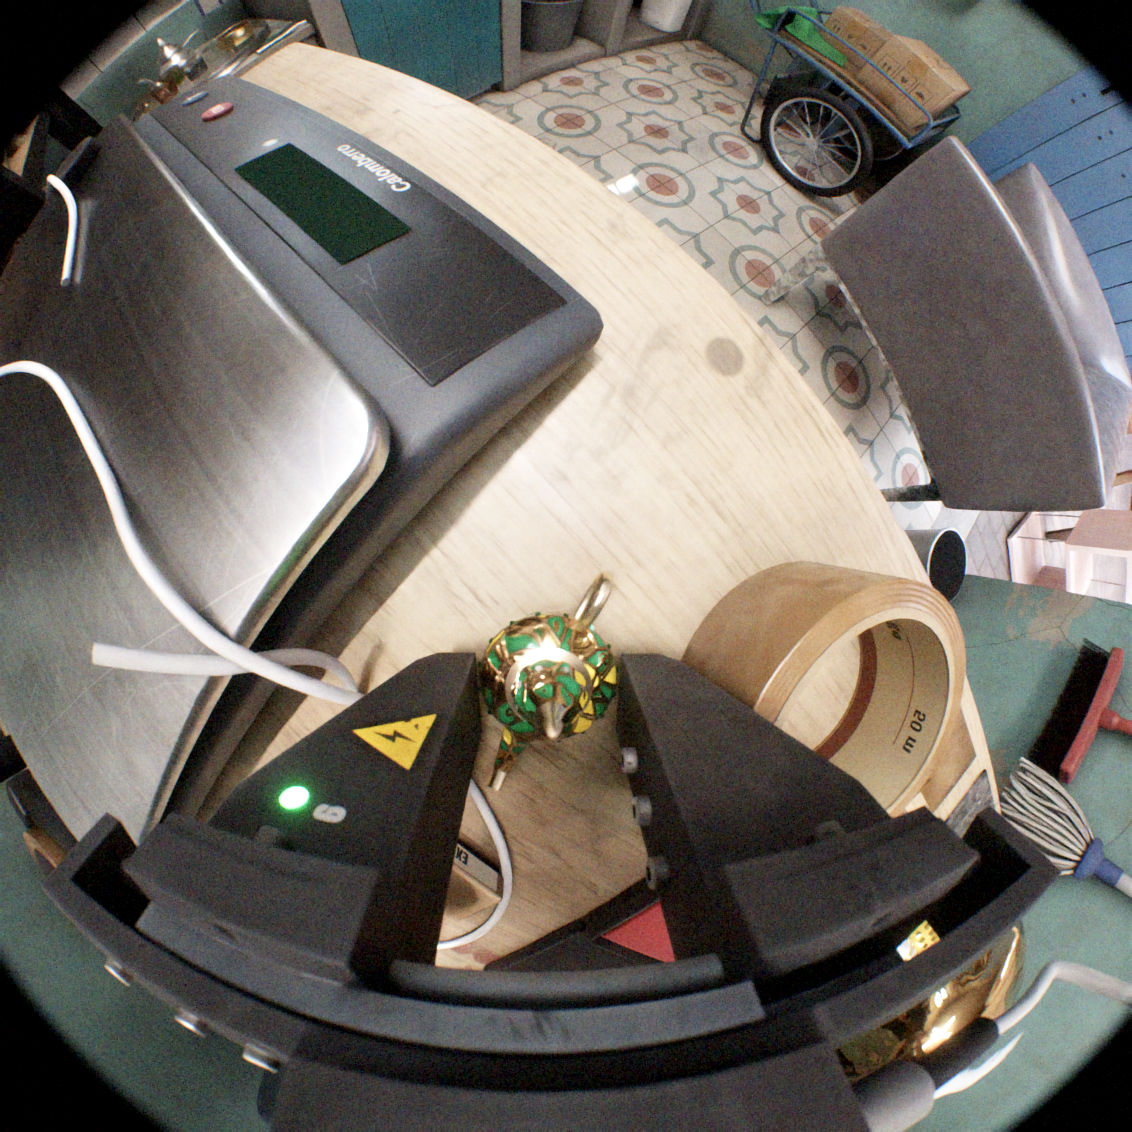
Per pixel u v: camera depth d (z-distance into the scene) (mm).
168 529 60
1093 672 348
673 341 122
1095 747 290
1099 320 341
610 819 138
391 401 79
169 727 63
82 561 55
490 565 123
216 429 59
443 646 124
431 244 85
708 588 132
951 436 623
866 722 133
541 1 511
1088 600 447
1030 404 405
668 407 125
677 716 79
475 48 521
